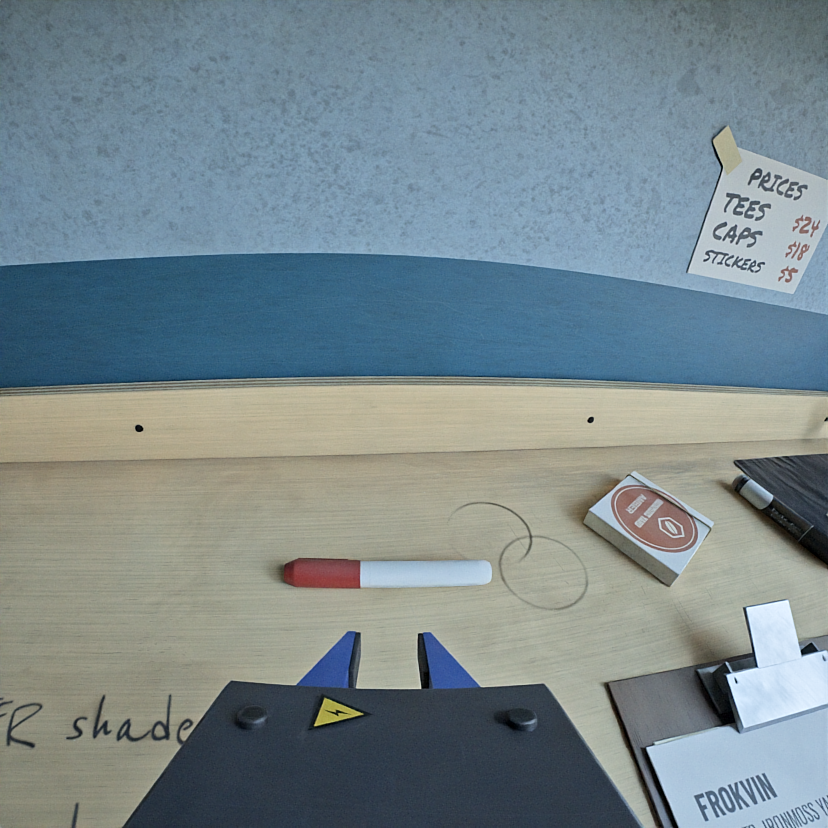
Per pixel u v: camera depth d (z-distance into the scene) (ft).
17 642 0.641
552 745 0.217
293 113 0.745
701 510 1.150
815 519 1.144
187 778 0.177
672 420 1.362
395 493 1.111
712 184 0.951
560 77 0.769
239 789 0.174
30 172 0.698
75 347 0.940
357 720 0.243
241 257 0.905
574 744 0.217
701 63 0.771
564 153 0.871
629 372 1.291
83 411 0.979
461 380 1.167
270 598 0.814
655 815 0.531
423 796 0.179
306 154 0.799
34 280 0.824
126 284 0.881
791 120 0.864
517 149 0.855
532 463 1.269
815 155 0.925
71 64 0.610
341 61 0.702
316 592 0.841
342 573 0.824
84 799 0.478
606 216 0.977
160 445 1.086
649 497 1.101
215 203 0.822
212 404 1.044
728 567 0.970
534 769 0.197
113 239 0.816
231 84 0.691
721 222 1.015
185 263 0.885
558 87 0.781
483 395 1.171
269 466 1.146
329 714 0.246
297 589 0.841
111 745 0.543
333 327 1.053
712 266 1.096
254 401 1.062
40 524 0.870
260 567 0.873
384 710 0.256
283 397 1.071
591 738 0.632
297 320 1.024
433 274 1.012
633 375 1.301
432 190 0.889
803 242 1.083
